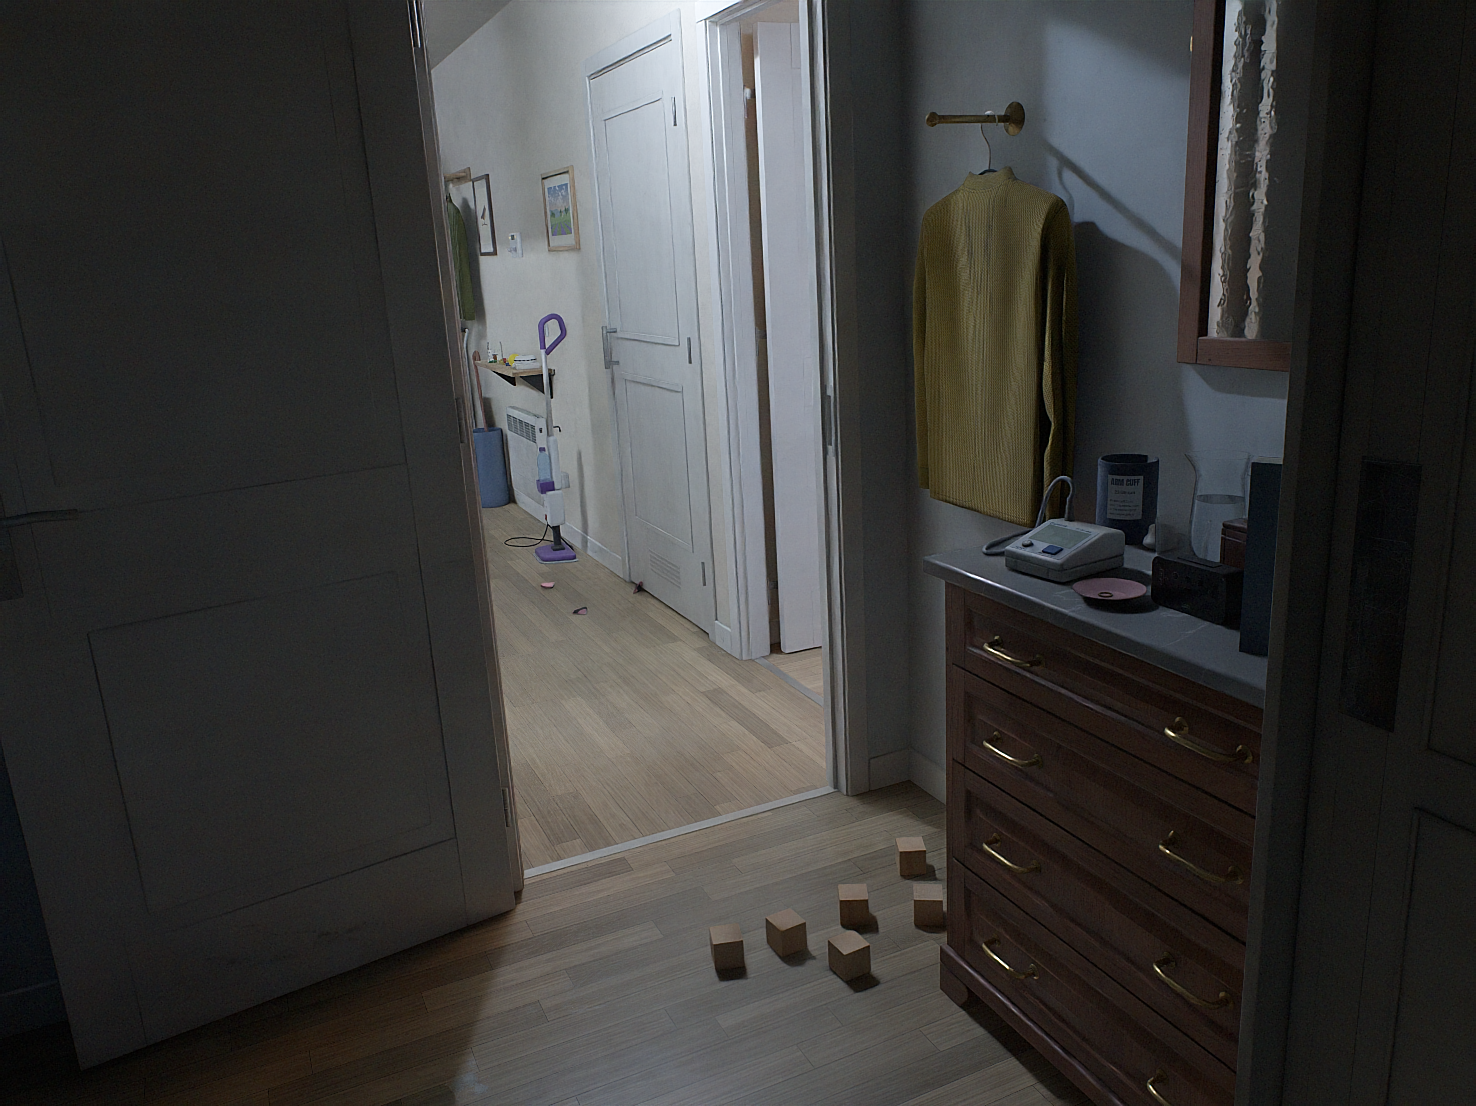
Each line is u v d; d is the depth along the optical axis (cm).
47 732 190.0
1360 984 110.4
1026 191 210.6
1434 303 93.2
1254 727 136.8
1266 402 178.7
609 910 245.5
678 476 416.6
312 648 211.9
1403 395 96.8
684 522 418.5
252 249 193.2
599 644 412.9
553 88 476.8
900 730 293.3
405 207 205.6
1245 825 140.4
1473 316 90.0
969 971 203.3
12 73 170.5
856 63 247.6
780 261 358.0
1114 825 163.8
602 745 328.0
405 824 229.0
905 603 285.1
